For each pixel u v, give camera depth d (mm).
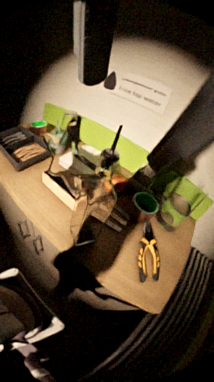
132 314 904
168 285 332
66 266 515
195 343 157
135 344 240
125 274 344
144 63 385
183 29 169
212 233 530
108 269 346
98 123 650
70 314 826
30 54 625
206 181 474
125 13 219
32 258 1092
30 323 115
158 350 204
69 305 886
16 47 637
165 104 437
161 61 341
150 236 428
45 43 517
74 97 655
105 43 64
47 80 686
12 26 456
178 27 173
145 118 521
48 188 481
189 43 210
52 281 1004
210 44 151
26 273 978
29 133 640
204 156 441
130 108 534
